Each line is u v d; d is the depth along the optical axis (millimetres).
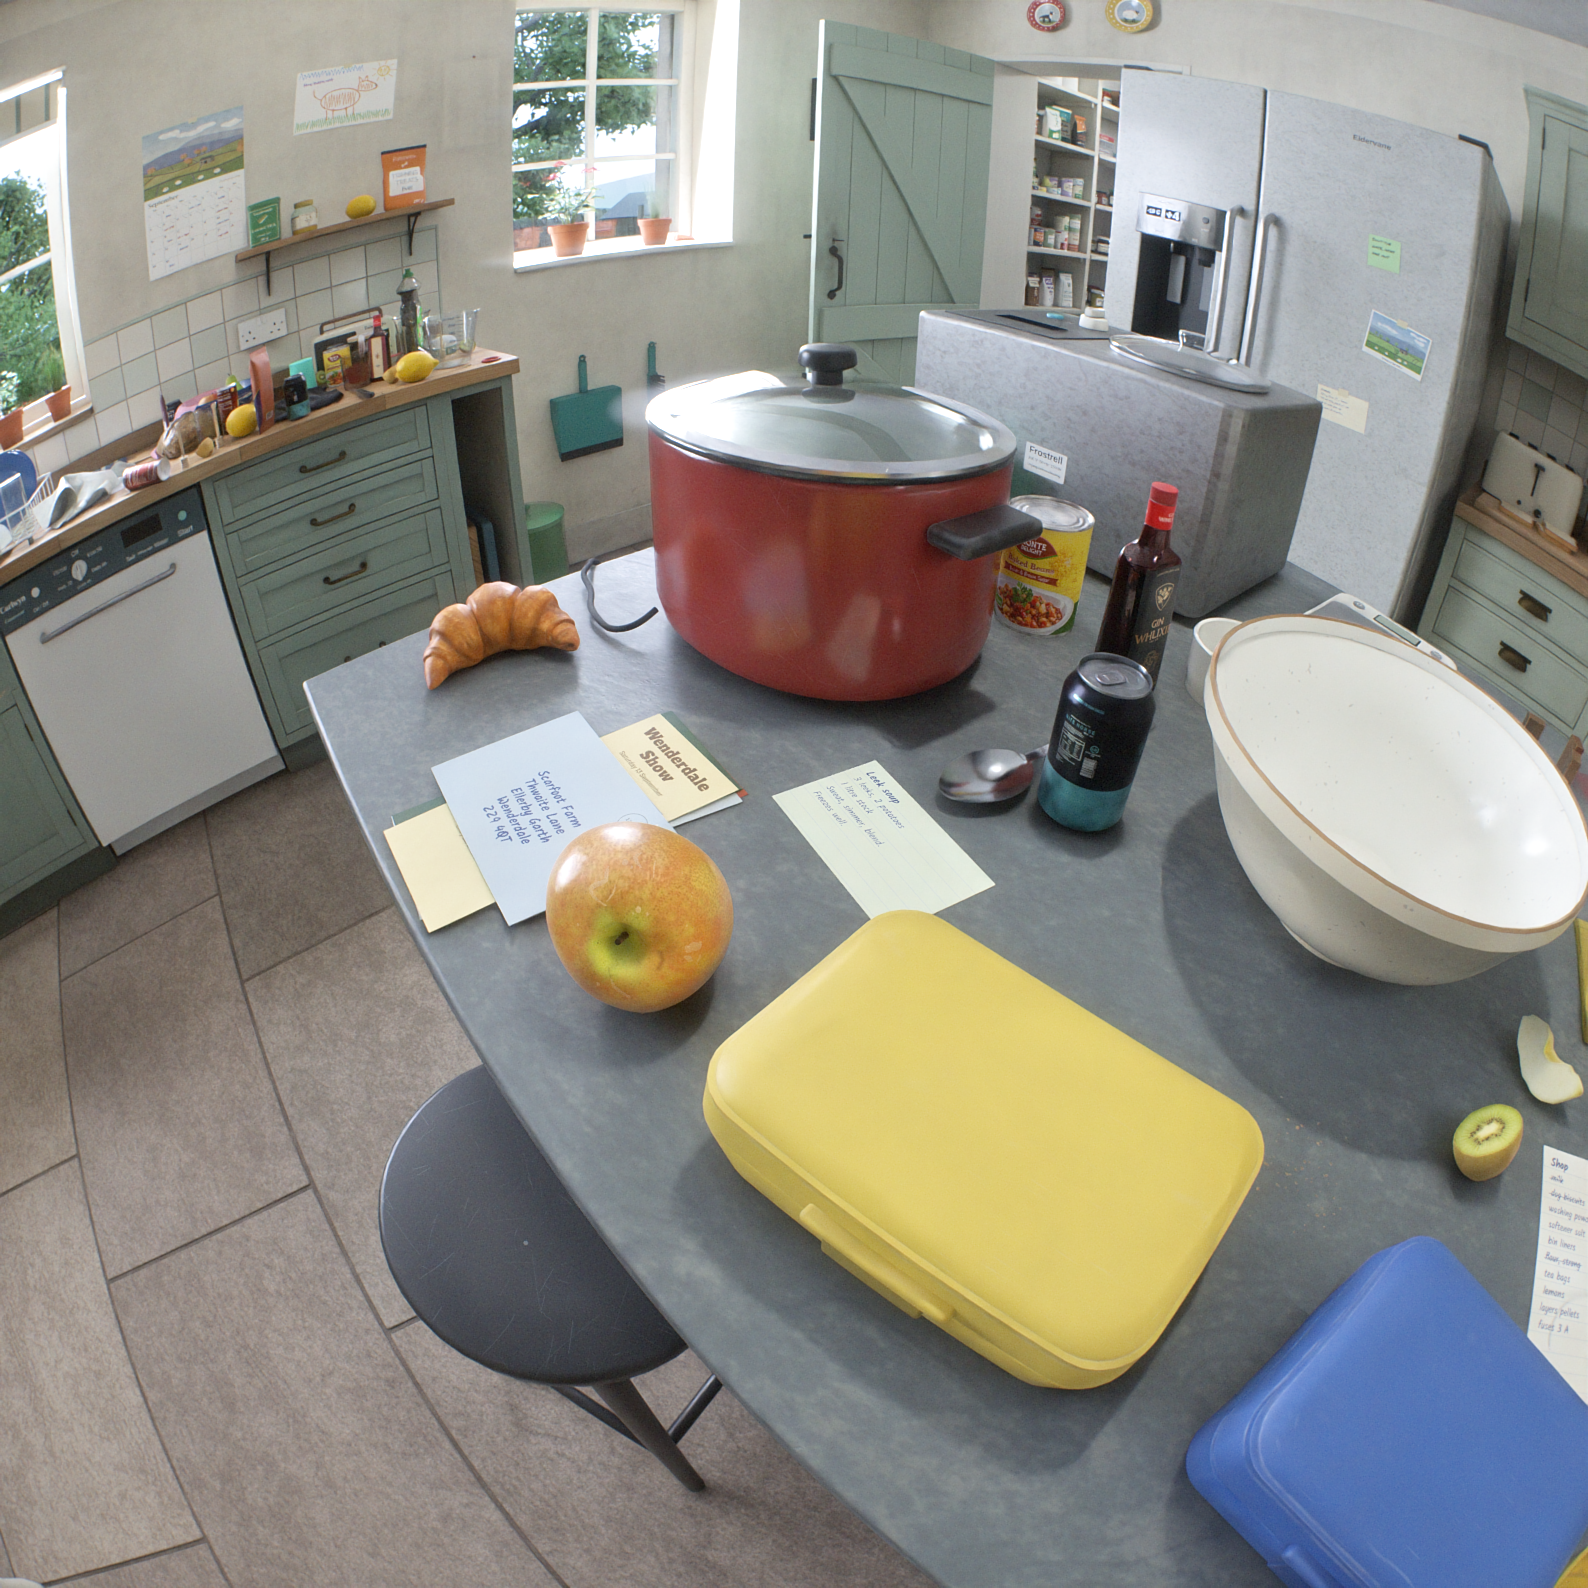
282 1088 1257
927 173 2327
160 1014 1323
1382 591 1507
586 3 1696
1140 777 564
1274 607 790
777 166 2344
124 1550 449
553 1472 816
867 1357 280
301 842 1747
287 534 1569
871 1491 231
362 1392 854
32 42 543
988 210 2621
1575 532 1469
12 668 1157
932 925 366
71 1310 765
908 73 1985
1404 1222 299
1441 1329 194
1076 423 723
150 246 1230
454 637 614
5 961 1320
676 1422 721
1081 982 431
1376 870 484
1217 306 1459
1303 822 338
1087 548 661
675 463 549
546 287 2157
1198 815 535
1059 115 2886
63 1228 886
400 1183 569
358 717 592
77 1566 372
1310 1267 291
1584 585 1165
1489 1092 349
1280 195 1216
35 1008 1246
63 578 1177
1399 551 1430
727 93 2079
